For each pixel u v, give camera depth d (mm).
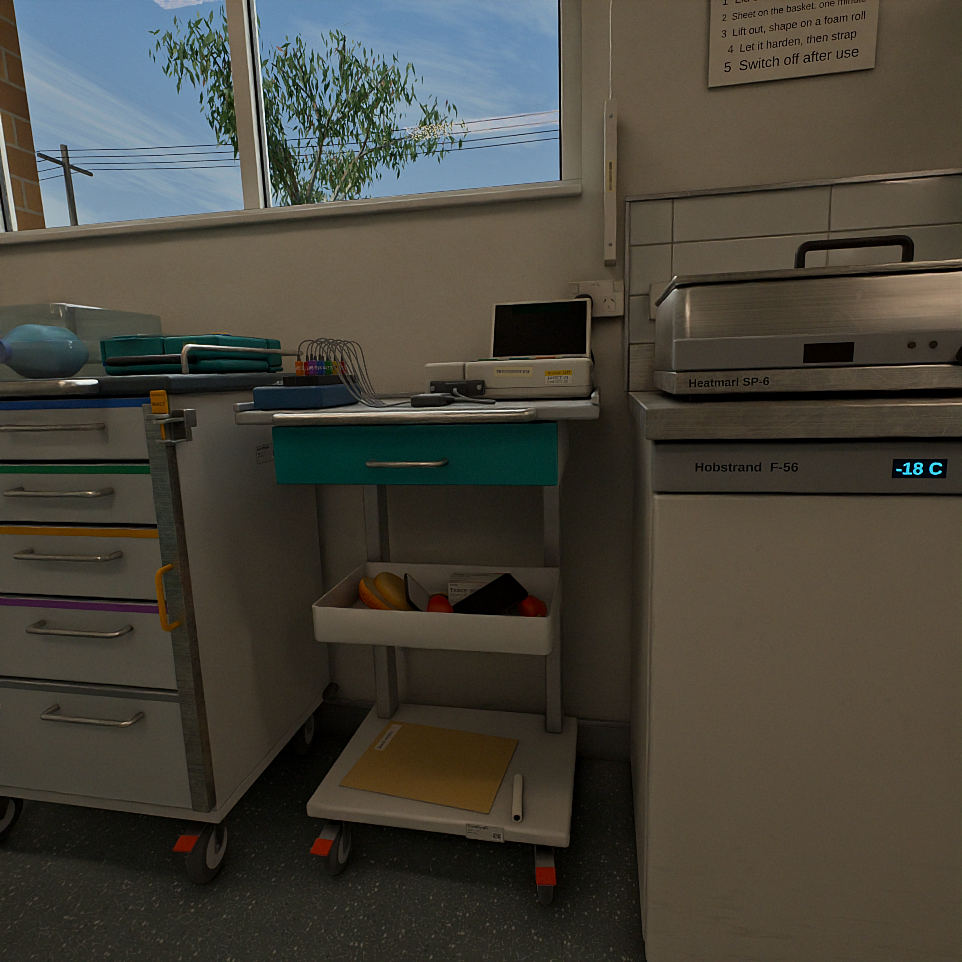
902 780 827
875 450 764
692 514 821
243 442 1199
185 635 1036
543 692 1528
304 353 1497
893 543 778
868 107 1184
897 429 729
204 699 1079
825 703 829
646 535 941
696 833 899
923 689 802
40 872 1217
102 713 1110
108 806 1172
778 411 752
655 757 891
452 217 1372
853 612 802
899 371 816
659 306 1104
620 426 1379
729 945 919
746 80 1209
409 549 1532
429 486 1493
